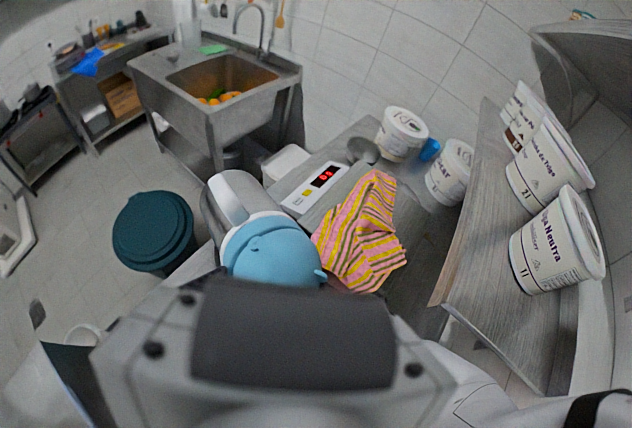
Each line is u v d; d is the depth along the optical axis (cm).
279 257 14.5
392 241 55.4
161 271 105.3
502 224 25.9
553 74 34.6
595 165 21.6
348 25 76.1
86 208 143.3
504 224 26.0
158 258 94.4
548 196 24.4
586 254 11.1
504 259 22.8
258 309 5.3
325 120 123.2
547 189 24.0
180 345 5.2
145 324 5.5
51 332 93.8
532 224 20.2
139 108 179.0
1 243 85.6
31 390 21.1
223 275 6.4
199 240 150.1
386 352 5.1
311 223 55.7
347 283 57.1
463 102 68.6
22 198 121.6
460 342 42.3
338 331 5.2
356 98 101.2
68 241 127.6
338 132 123.1
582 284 18.0
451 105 73.0
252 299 5.5
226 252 16.7
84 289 116.0
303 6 79.7
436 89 73.0
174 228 100.9
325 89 108.6
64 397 24.5
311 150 147.3
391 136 76.7
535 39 32.2
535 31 25.2
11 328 79.5
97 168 162.5
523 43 36.7
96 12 101.4
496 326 18.1
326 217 55.2
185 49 115.0
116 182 159.6
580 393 8.1
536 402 14.4
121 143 179.9
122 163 169.3
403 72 77.4
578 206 14.8
